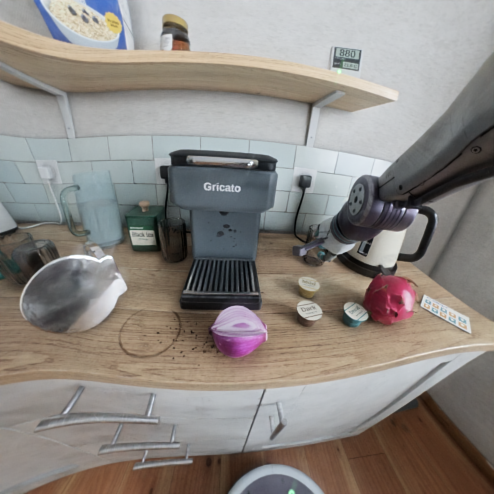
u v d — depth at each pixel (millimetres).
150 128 487
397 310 268
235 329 242
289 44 416
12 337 211
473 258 670
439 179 105
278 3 370
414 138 550
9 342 206
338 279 432
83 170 507
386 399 420
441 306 345
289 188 598
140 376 200
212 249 386
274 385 223
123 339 243
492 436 619
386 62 441
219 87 428
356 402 386
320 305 350
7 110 418
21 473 433
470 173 83
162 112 472
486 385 617
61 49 256
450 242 777
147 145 501
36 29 360
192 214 349
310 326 298
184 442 431
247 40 406
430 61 444
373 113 510
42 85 358
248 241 384
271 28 395
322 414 400
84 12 290
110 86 387
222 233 370
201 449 493
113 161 509
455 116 83
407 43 422
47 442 342
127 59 271
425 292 395
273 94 454
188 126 497
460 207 698
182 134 505
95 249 278
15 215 542
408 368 301
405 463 619
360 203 192
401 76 459
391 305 271
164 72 328
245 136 524
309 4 374
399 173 141
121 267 398
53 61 273
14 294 275
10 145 447
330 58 343
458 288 722
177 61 284
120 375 196
